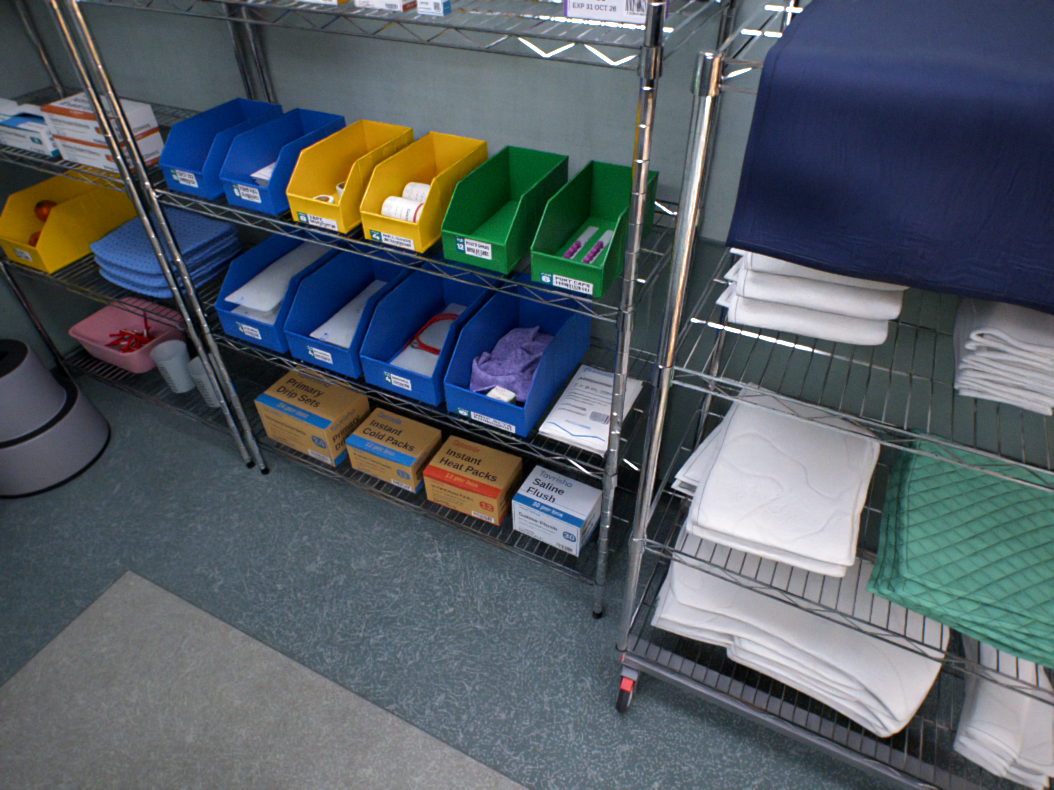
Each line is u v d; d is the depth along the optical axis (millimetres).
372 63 1636
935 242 715
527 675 1714
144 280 1973
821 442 1358
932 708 1632
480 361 1654
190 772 1557
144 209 1654
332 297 1848
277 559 1992
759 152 745
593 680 1701
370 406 2253
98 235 2220
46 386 2161
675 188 1477
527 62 1457
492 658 1750
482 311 1618
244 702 1677
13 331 2373
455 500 1883
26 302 2313
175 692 1699
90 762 1578
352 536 2050
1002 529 1208
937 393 1487
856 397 1584
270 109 1606
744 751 1568
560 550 1996
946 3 862
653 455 1112
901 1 873
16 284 2269
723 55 712
